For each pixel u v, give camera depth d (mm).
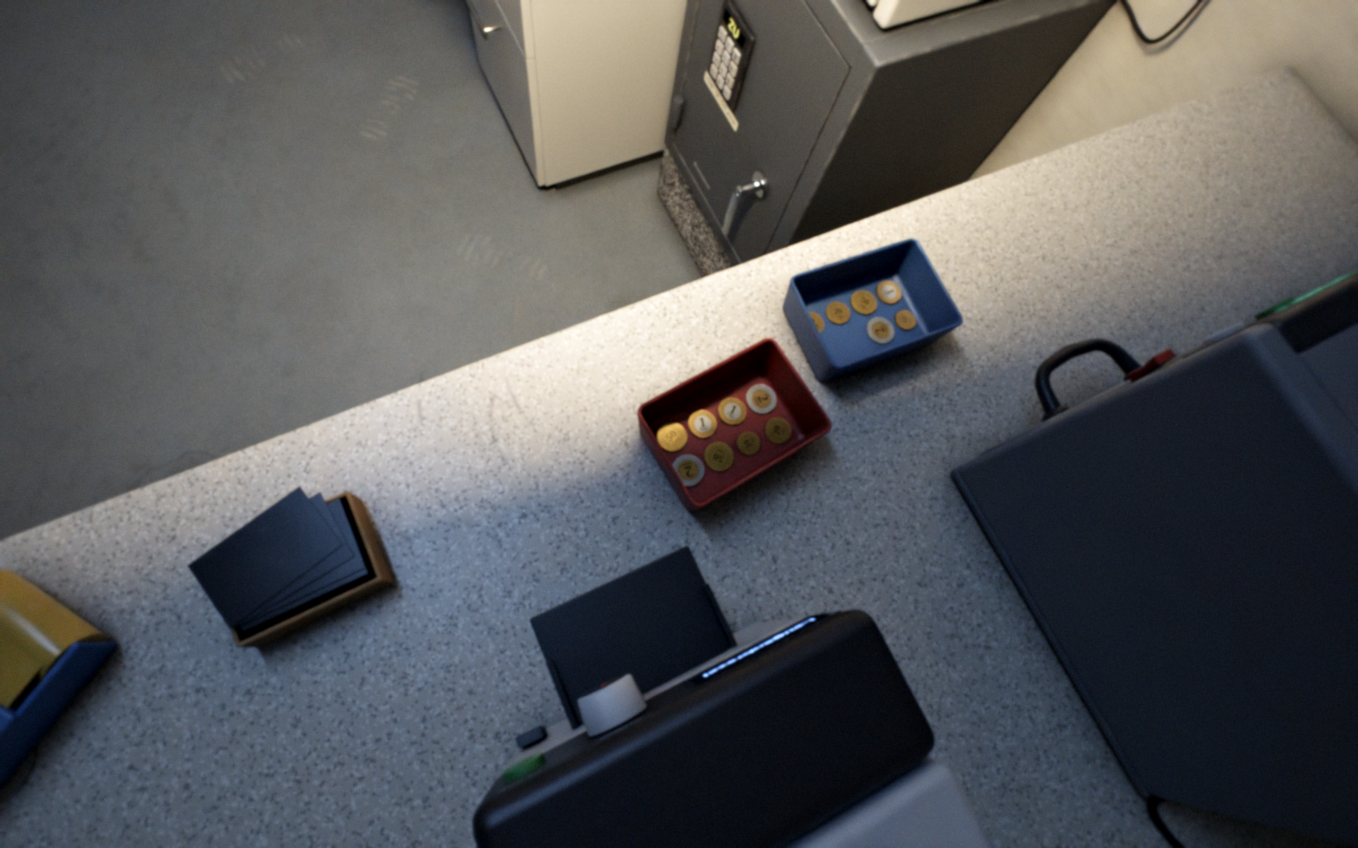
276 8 1752
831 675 290
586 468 518
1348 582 297
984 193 650
